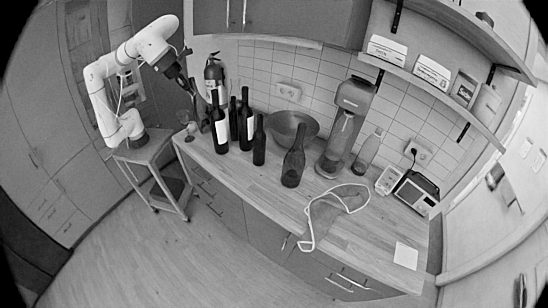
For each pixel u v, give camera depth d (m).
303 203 0.657
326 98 0.833
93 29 0.372
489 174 0.823
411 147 0.648
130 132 0.749
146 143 0.897
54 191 0.475
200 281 1.031
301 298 1.036
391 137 0.727
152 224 1.281
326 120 0.910
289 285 1.112
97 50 0.516
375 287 0.543
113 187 1.159
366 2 0.352
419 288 0.380
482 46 0.166
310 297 1.044
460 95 0.291
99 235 0.978
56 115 0.392
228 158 0.792
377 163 0.855
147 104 1.216
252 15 0.439
